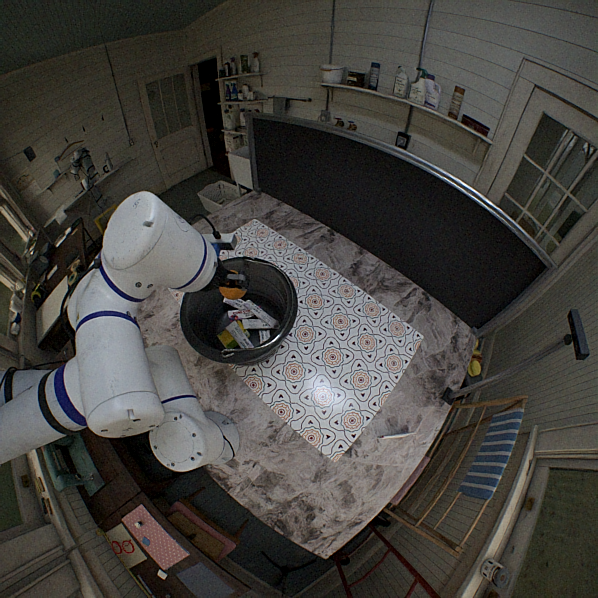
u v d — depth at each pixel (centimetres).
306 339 83.5
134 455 105.5
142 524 36.5
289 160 104.7
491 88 46.7
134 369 17.5
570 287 59.1
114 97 126.9
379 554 56.6
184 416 41.9
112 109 138.2
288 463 58.4
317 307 91.3
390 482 52.4
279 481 54.5
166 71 151.6
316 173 99.4
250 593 39.9
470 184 105.7
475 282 72.3
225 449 53.1
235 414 67.3
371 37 65.9
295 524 44.4
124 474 50.0
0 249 55.6
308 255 107.2
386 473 54.7
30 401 9.7
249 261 71.7
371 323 87.5
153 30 80.7
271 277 73.5
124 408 13.7
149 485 55.9
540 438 37.2
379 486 52.0
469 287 76.1
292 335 84.3
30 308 83.8
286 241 112.4
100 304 18.8
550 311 76.1
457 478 73.0
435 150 109.0
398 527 71.3
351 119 134.7
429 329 86.1
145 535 33.6
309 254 107.6
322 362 78.5
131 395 15.1
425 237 80.3
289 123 86.5
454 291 83.7
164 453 35.8
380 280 100.2
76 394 13.0
